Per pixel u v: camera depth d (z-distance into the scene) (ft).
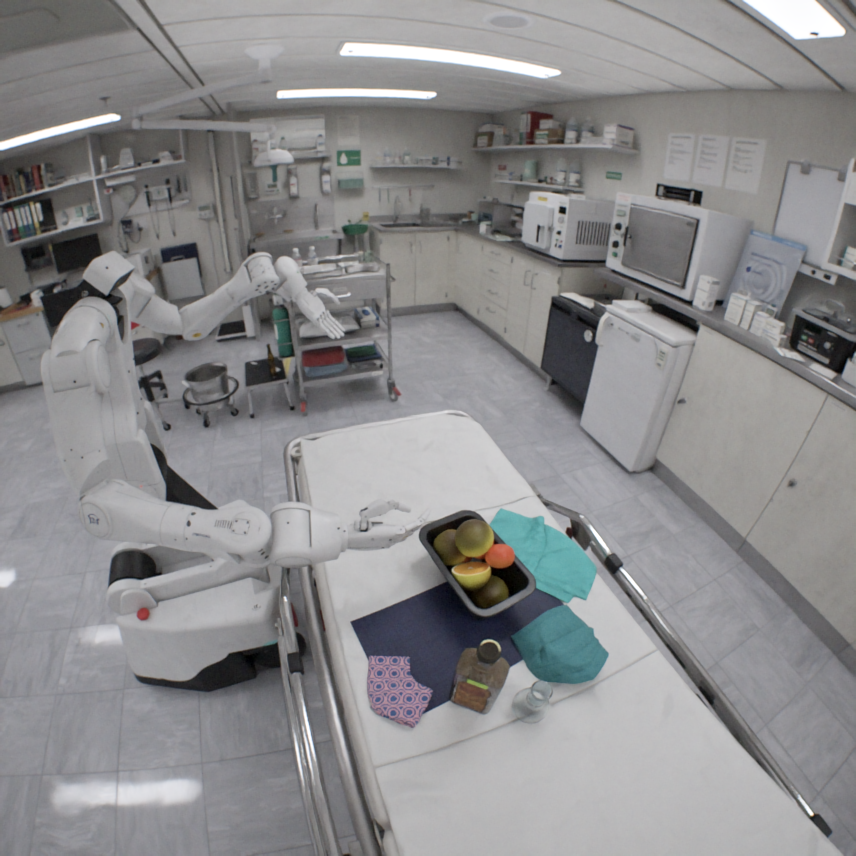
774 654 3.903
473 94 9.074
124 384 2.590
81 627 4.192
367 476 3.737
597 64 5.328
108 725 3.242
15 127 5.335
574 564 2.880
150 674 3.501
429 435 4.299
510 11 3.684
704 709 1.836
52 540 5.334
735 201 5.658
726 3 2.431
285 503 2.160
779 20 2.274
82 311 1.969
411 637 2.440
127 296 2.677
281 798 2.956
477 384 9.832
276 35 4.334
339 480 3.694
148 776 2.895
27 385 9.918
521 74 6.667
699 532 5.818
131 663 3.453
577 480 6.971
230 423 8.352
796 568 4.292
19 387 9.830
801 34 2.354
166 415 8.593
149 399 8.142
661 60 4.472
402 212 13.265
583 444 7.854
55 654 3.790
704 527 5.899
